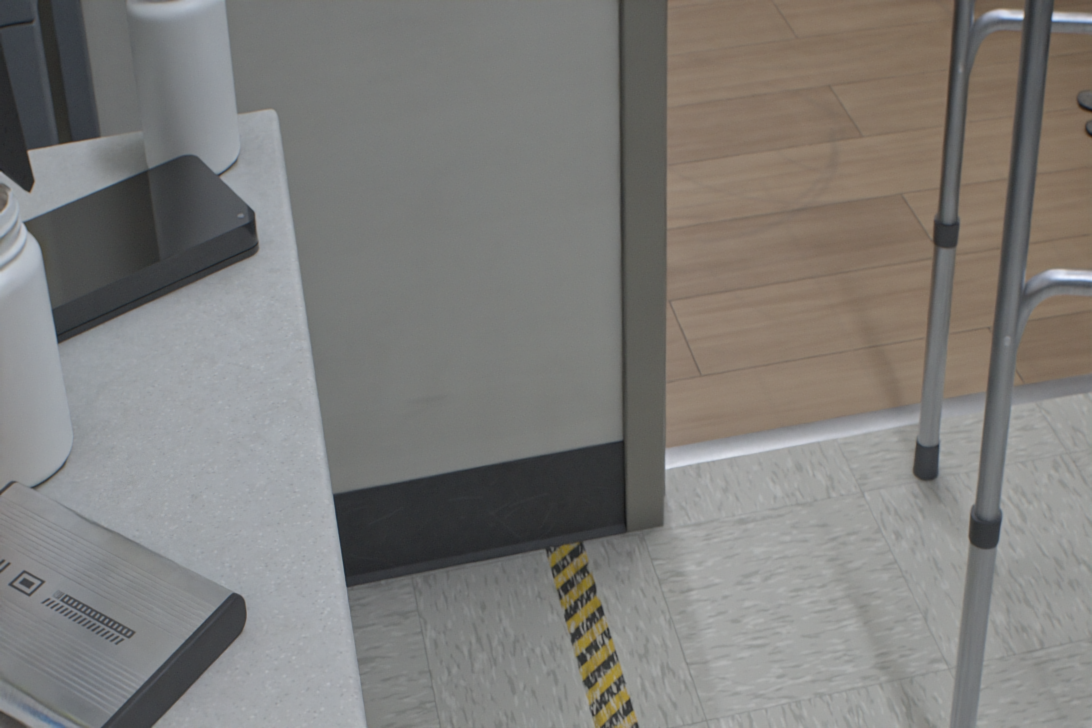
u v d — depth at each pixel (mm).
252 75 1838
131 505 655
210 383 709
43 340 646
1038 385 2418
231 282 763
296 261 776
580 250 2028
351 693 580
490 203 1974
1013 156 1523
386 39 1853
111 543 617
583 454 2161
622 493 2202
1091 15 1964
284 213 804
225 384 708
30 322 637
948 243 2112
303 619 606
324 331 2004
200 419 692
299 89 1858
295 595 615
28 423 650
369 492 2118
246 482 662
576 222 2010
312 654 594
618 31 1908
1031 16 1456
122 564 608
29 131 1344
